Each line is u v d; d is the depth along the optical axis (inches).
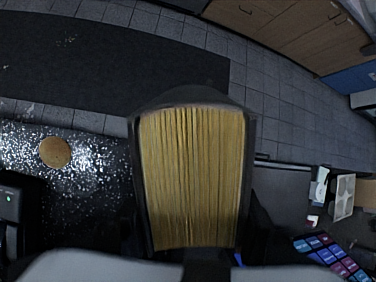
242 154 3.32
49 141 14.70
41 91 39.70
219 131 3.19
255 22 51.97
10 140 13.90
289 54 64.85
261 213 3.58
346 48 51.70
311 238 15.65
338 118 85.30
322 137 77.79
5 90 35.87
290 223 20.25
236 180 3.48
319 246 14.66
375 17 41.80
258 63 65.53
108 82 46.34
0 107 35.35
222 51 59.98
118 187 17.60
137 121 3.22
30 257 2.33
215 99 3.26
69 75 42.60
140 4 50.59
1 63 35.29
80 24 43.76
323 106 79.99
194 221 3.79
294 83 72.49
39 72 39.53
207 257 16.09
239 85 61.37
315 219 28.21
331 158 80.15
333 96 84.92
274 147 65.34
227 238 3.96
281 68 70.17
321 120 78.36
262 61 66.42
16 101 37.21
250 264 3.33
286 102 69.49
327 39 50.72
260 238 3.24
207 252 16.12
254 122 2.98
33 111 38.88
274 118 66.38
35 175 14.69
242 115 3.11
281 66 70.30
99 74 45.51
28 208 12.04
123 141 18.09
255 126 3.00
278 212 19.54
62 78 41.86
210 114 3.10
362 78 66.97
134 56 49.20
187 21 56.05
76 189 16.09
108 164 17.41
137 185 3.34
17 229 10.18
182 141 3.26
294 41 56.65
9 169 13.69
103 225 3.19
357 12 35.63
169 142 3.25
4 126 13.71
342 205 29.64
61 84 41.77
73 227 15.62
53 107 40.91
